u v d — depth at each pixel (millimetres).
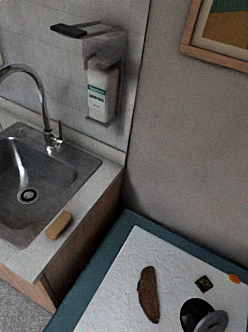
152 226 956
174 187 857
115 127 796
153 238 919
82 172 849
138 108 708
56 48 704
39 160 942
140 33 556
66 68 735
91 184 819
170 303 765
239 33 462
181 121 665
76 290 760
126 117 744
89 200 771
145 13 523
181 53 547
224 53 496
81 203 760
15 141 943
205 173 744
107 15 567
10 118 1022
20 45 767
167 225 1039
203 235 958
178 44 538
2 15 723
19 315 1271
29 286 864
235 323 746
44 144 921
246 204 743
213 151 677
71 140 954
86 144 922
